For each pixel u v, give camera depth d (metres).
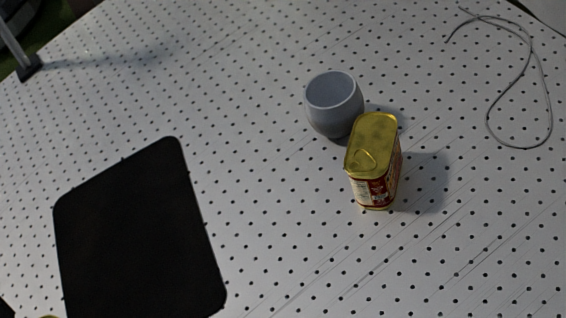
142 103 0.931
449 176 0.848
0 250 0.806
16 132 0.922
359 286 0.776
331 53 0.962
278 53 0.968
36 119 0.933
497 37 0.972
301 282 0.778
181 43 0.995
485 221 0.816
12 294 0.770
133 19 1.042
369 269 0.786
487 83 0.931
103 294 0.767
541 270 0.784
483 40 0.968
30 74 0.989
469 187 0.840
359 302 0.766
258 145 0.879
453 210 0.824
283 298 0.769
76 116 0.928
